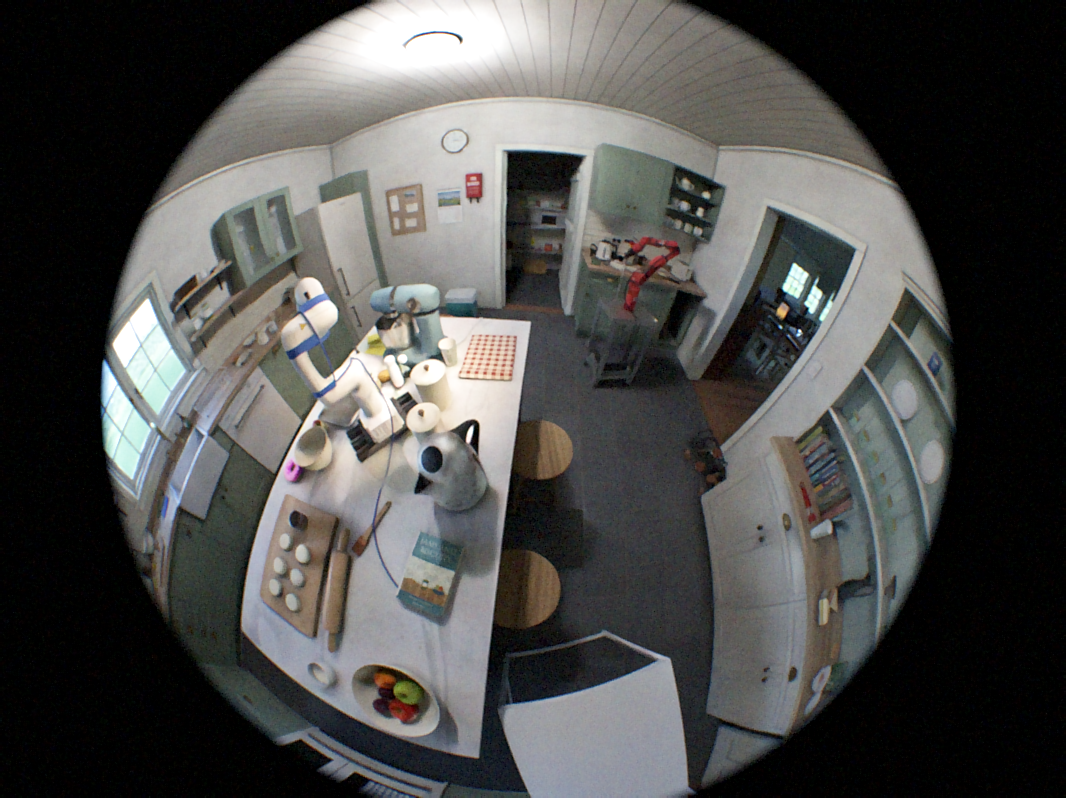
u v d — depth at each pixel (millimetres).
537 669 822
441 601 451
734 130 618
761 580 676
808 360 873
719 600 911
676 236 2107
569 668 823
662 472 1716
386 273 2745
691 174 1416
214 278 643
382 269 2651
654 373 2484
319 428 680
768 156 596
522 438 1142
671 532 1395
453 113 1231
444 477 501
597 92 861
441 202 2063
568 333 2855
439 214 2174
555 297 3494
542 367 2426
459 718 228
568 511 1519
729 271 1633
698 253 2094
